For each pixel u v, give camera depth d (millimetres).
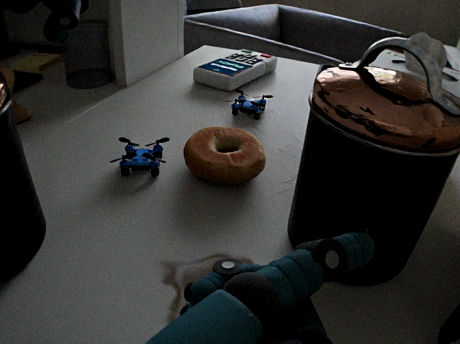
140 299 240
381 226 219
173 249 282
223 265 160
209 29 1122
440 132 180
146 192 340
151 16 566
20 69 620
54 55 662
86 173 360
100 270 258
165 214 316
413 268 274
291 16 1543
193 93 549
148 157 354
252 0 2917
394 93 200
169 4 607
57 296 234
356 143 199
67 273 252
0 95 202
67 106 492
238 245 290
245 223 312
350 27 1402
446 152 188
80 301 233
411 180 197
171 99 526
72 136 422
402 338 221
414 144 184
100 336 213
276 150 419
